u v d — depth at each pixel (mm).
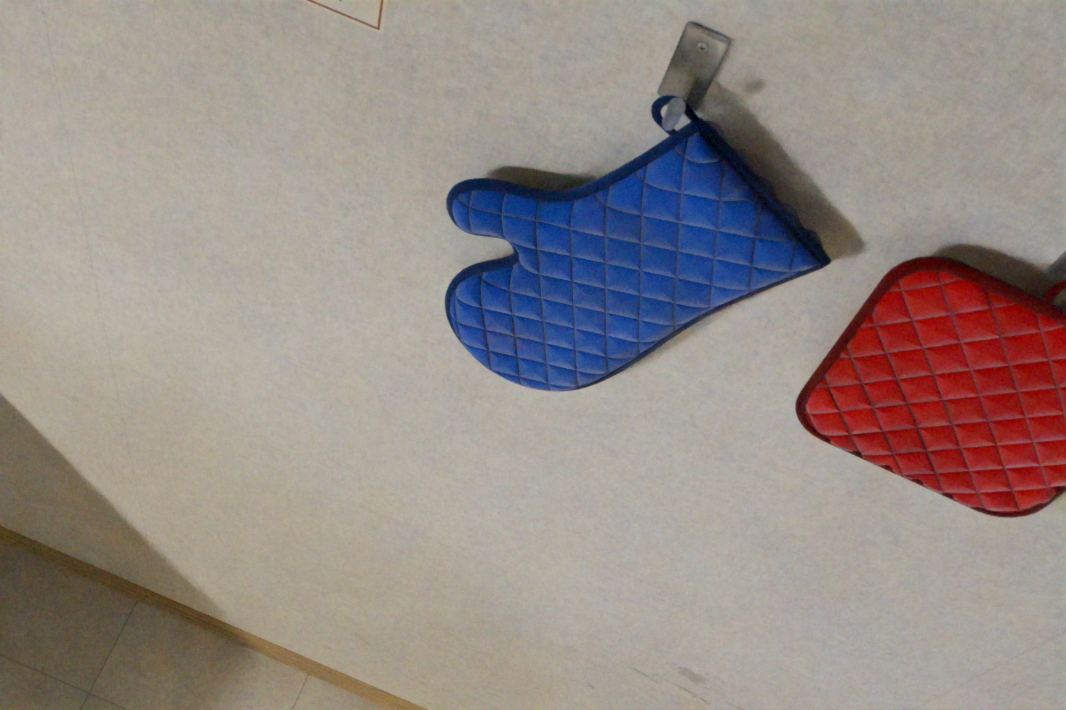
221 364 1128
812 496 956
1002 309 665
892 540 968
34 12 784
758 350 824
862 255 709
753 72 623
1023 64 557
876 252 703
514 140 734
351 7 684
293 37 723
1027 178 614
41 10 780
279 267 951
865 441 806
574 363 855
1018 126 589
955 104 592
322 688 1902
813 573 1062
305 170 833
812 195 683
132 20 759
